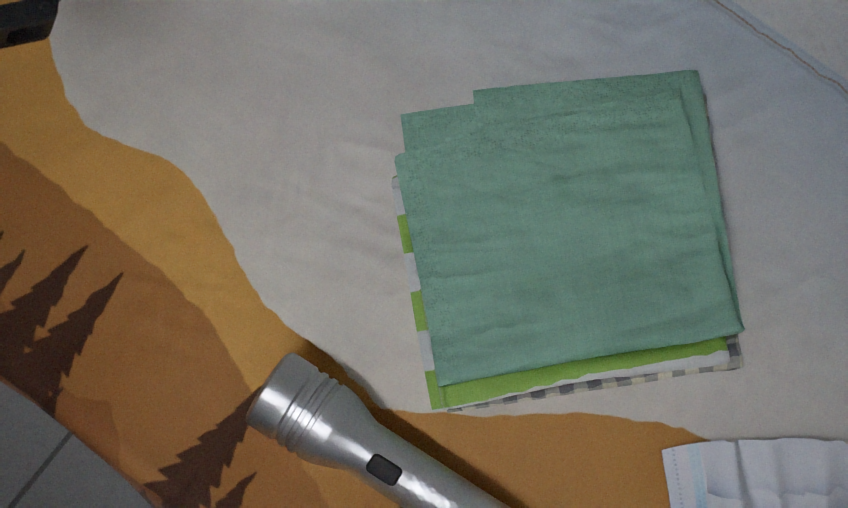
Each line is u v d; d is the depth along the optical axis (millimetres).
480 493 892
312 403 885
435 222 944
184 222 951
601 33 977
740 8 980
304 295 942
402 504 893
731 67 972
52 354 932
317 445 884
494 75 971
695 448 918
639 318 920
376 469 884
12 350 931
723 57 974
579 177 944
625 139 949
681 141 946
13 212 952
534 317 924
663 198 941
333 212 953
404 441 898
